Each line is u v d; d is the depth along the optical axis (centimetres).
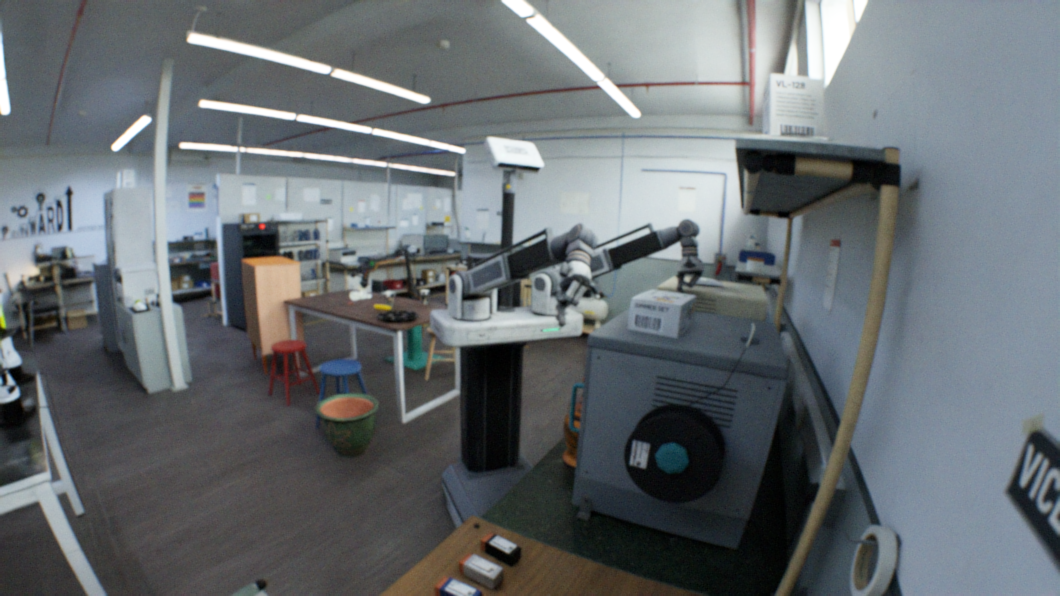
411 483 224.8
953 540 26.5
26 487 55.1
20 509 117.3
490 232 626.4
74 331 409.2
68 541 63.6
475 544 83.6
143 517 152.8
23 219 379.9
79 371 296.8
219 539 155.2
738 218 460.7
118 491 164.1
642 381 86.8
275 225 499.1
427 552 172.6
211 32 223.7
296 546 163.1
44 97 234.8
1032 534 15.6
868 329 53.7
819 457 78.4
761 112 404.8
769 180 87.3
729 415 78.7
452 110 511.0
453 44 296.8
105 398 259.5
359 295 373.5
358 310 321.0
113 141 481.7
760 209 188.2
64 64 178.3
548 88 408.8
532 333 164.2
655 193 503.5
